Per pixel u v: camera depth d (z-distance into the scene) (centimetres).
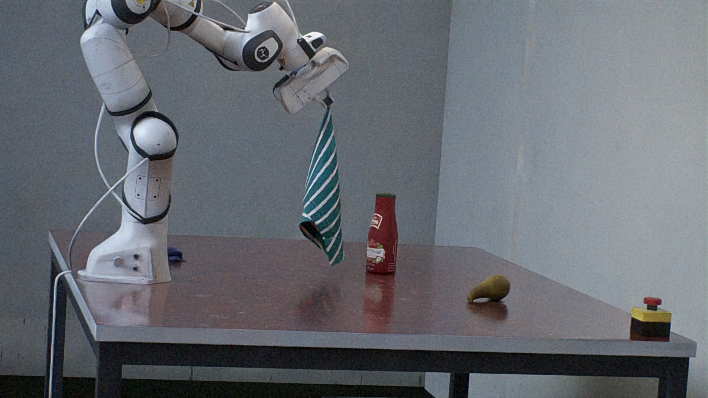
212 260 478.8
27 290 719.8
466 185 701.7
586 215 567.9
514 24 648.2
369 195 743.8
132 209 427.0
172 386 721.1
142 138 419.3
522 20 638.8
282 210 737.2
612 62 551.0
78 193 720.1
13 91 711.1
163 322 371.5
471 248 549.9
